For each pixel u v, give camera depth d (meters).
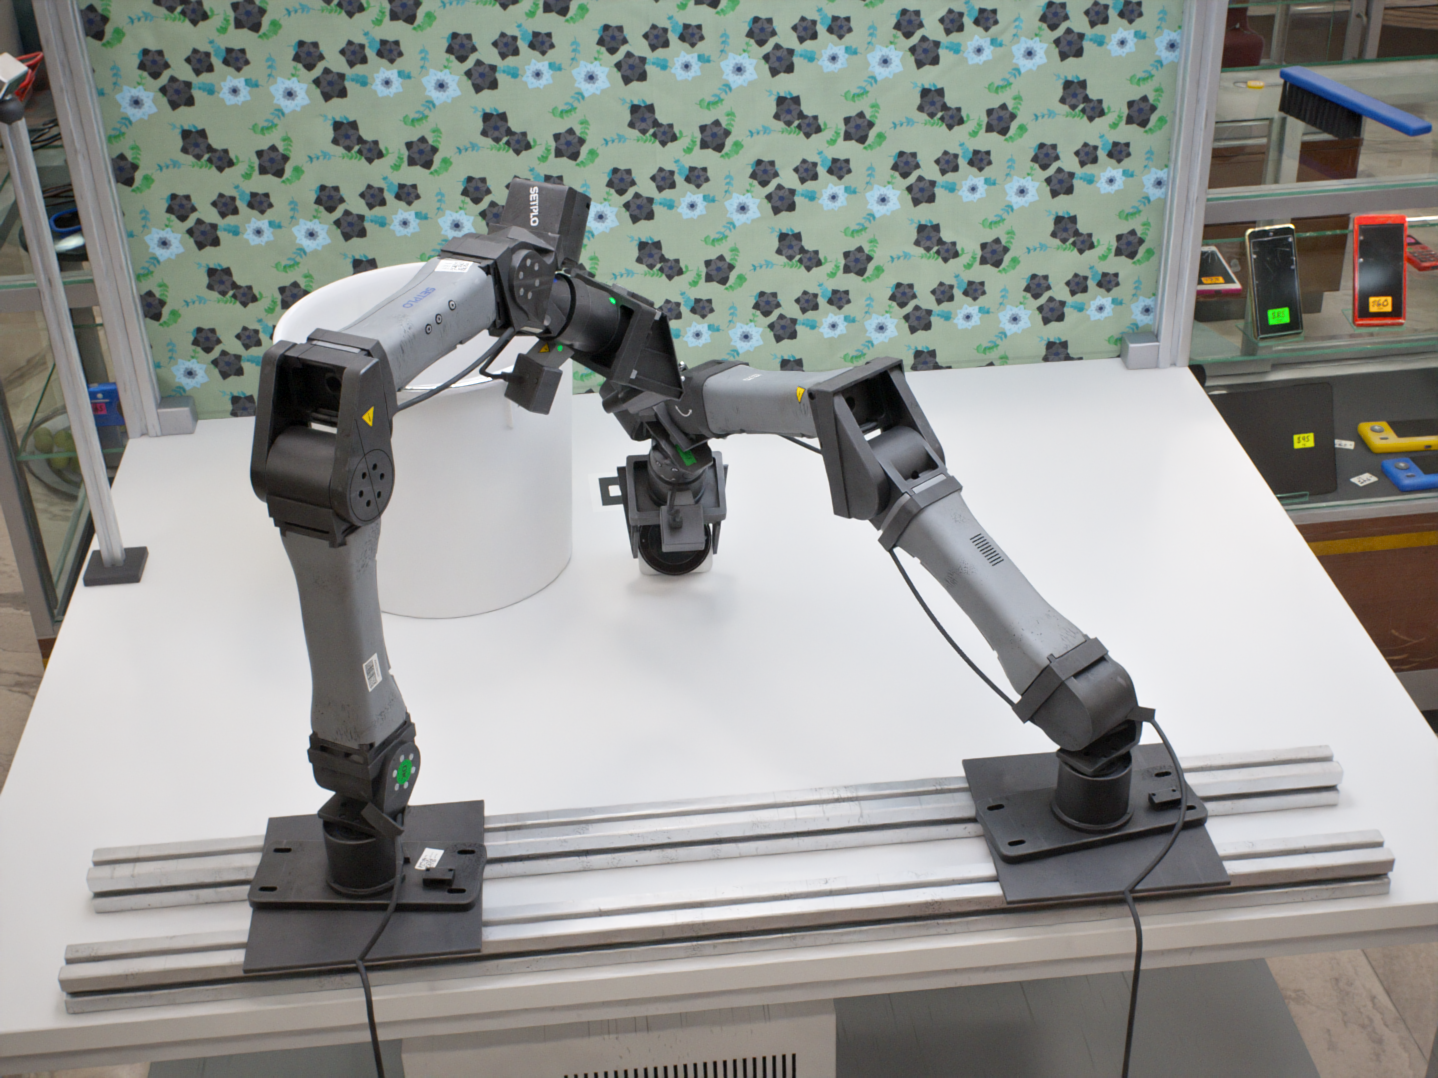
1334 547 2.778
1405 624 2.875
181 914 1.625
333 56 2.174
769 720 1.839
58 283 1.911
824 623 1.978
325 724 1.497
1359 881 1.604
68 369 1.959
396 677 1.913
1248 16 6.261
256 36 2.153
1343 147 4.107
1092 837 1.598
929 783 1.689
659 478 1.911
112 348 2.289
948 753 1.789
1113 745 1.597
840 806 1.664
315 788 1.765
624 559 2.092
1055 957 1.593
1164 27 2.259
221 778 1.781
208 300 2.312
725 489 2.030
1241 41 4.320
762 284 2.378
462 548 1.951
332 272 2.310
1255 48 4.334
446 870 1.567
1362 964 2.604
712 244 2.343
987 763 1.701
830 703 1.860
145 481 2.263
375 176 2.253
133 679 1.920
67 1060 1.550
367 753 1.491
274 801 1.751
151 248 2.270
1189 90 2.262
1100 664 1.579
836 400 1.624
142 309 2.308
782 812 1.659
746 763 1.783
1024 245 2.388
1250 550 2.080
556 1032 1.893
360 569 1.429
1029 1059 2.173
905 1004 2.249
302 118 2.208
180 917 1.622
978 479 2.224
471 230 2.301
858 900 1.562
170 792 1.765
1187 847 1.600
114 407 2.507
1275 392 2.770
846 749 1.798
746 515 2.166
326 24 2.154
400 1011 1.547
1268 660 1.905
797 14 2.205
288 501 1.389
